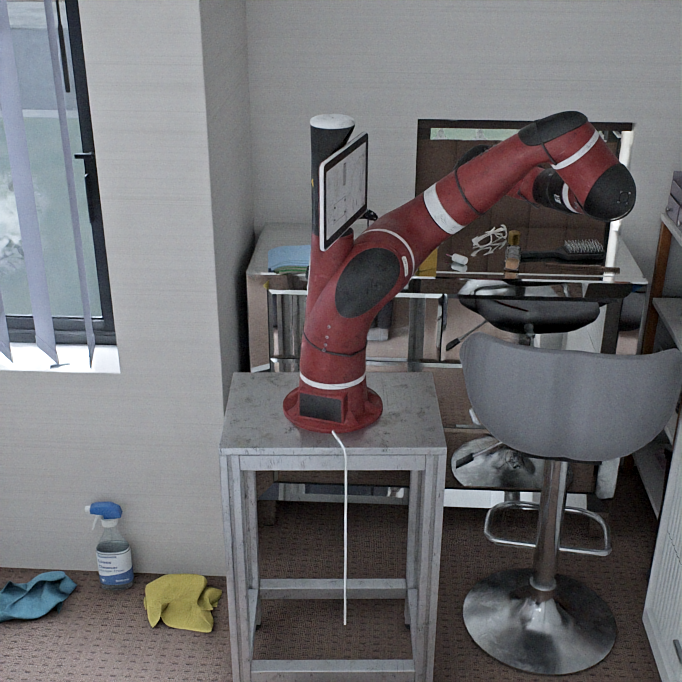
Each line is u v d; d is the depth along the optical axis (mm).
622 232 2779
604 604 2522
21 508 2571
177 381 2369
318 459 1888
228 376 2452
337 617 2490
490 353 1991
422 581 2023
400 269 1825
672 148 2663
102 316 2483
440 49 2581
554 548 2346
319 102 2663
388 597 2399
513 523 2851
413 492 2256
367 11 2549
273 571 2652
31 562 2652
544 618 2405
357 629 2451
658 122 2634
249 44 2604
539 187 2095
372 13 2550
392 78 2622
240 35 2489
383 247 1819
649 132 2647
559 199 1985
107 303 2460
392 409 2009
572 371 1936
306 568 2664
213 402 2390
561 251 2562
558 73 2591
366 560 2696
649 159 2681
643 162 2685
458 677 2307
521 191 2201
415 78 2619
